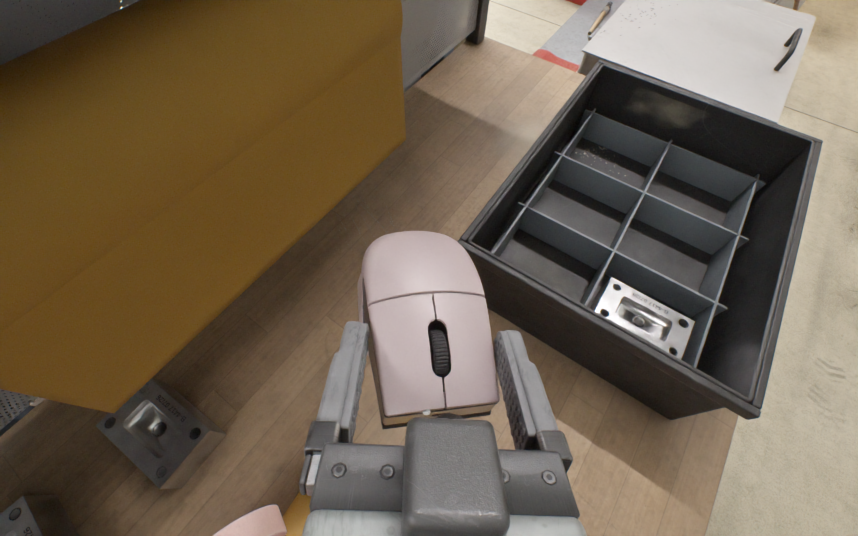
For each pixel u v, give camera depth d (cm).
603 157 62.3
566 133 59.1
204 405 42.9
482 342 18.5
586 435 41.6
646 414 42.7
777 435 121.9
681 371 33.3
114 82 21.6
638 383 40.4
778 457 118.7
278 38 26.8
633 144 60.2
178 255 28.5
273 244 36.9
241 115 26.4
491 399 17.5
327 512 10.3
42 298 22.1
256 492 38.7
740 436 121.7
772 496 113.5
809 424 123.6
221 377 44.5
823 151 186.8
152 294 28.3
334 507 10.4
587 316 35.9
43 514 35.5
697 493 38.9
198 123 24.5
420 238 21.6
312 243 54.0
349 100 35.2
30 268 20.6
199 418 39.6
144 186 23.4
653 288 47.8
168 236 26.9
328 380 15.0
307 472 11.9
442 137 65.1
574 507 11.0
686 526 37.5
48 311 22.8
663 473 39.8
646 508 38.2
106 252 23.8
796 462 118.0
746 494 113.7
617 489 39.0
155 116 22.7
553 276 51.1
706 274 50.8
